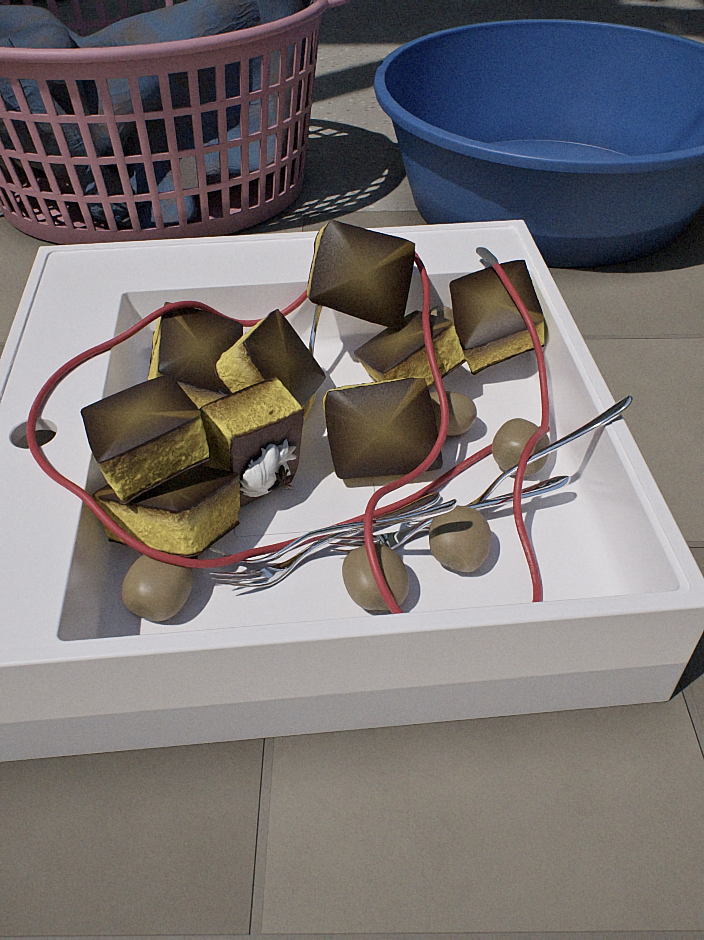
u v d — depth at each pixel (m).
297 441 0.666
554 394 0.745
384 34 1.659
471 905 0.497
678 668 0.561
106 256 0.827
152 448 0.569
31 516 0.575
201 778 0.555
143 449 0.566
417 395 0.667
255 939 0.485
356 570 0.581
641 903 0.497
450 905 0.497
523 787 0.548
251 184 1.176
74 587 0.546
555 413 0.743
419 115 1.174
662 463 0.768
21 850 0.523
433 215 1.059
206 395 0.728
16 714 0.525
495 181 0.929
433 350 0.695
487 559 0.636
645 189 0.912
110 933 0.488
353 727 0.576
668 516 0.565
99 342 0.722
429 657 0.523
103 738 0.555
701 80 1.123
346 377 0.800
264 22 0.993
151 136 1.085
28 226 1.066
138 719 0.542
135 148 1.076
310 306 0.809
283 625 0.508
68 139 0.984
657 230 0.987
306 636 0.498
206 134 1.109
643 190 0.912
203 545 0.594
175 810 0.540
